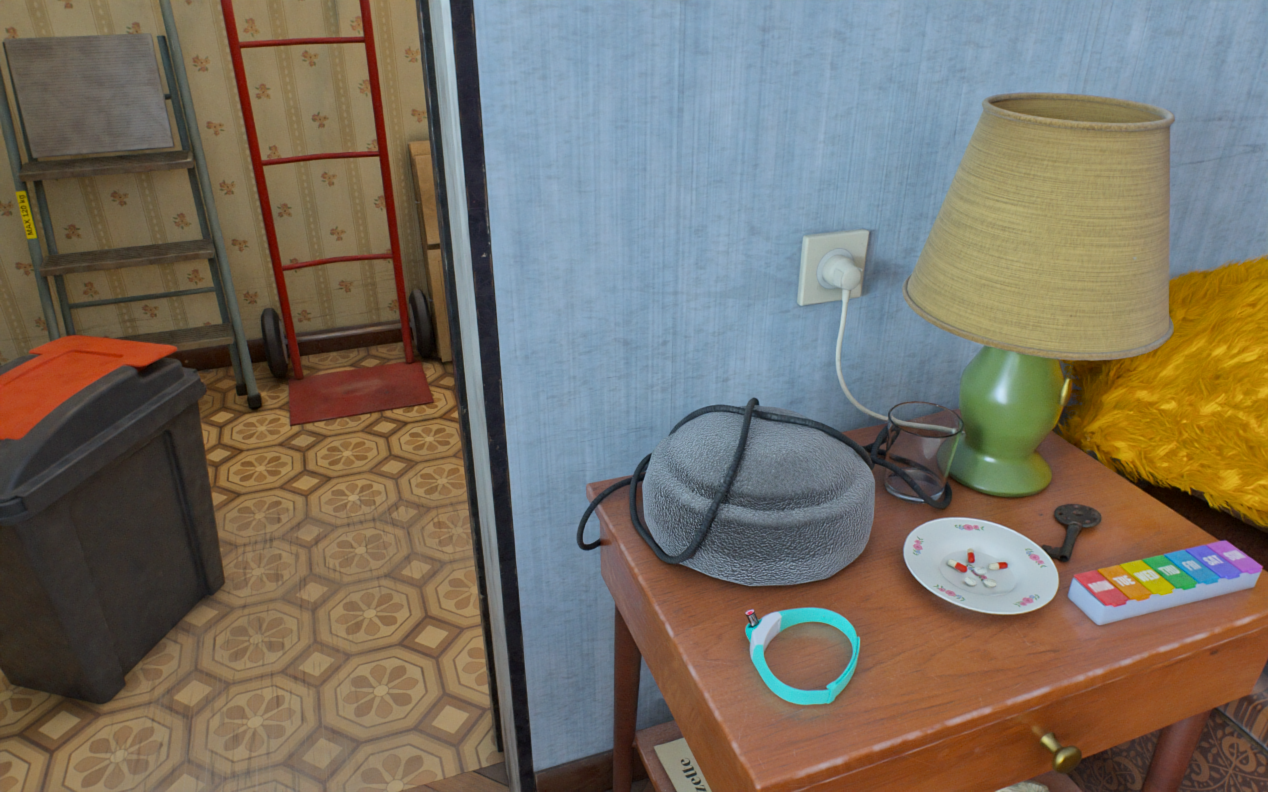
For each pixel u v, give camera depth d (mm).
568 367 961
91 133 2013
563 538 1065
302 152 2364
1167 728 910
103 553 1386
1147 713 794
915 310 877
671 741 1124
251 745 1356
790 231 982
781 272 1002
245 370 2278
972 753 714
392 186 2303
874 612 785
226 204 2355
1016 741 731
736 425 838
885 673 720
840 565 816
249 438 2180
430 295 2531
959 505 931
